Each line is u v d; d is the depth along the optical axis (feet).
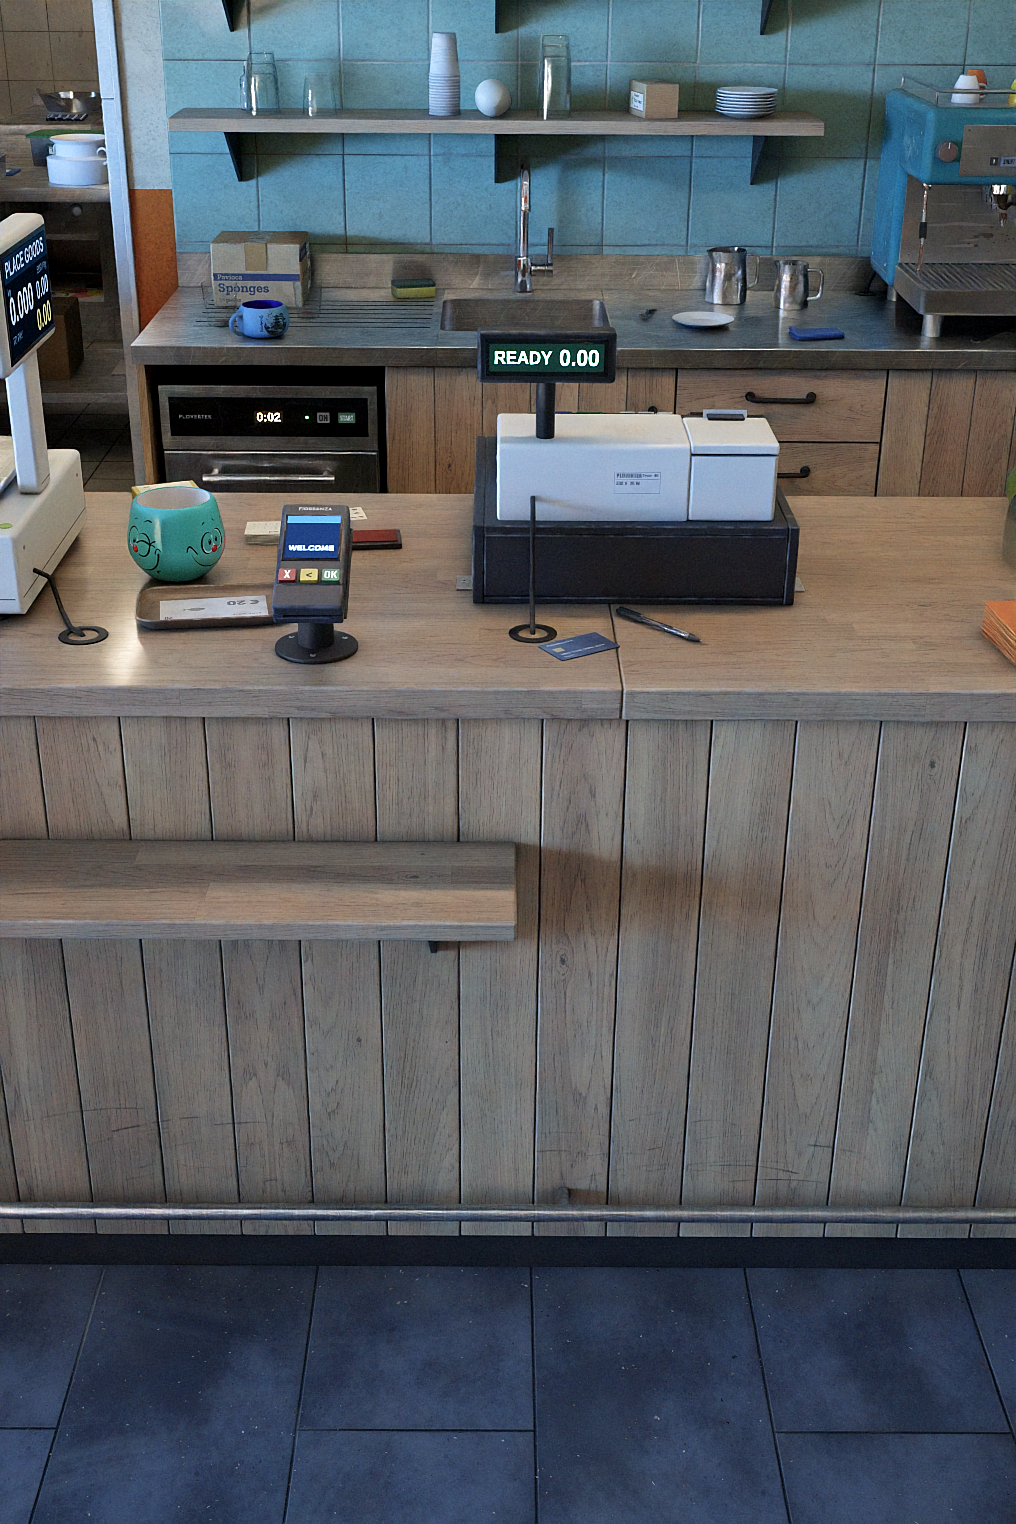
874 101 13.044
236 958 7.210
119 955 7.202
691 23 12.809
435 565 7.774
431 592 7.471
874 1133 7.601
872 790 6.870
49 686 6.571
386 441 13.316
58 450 7.982
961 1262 8.086
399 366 11.976
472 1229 7.836
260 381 12.300
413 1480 7.004
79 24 24.982
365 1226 7.826
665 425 7.387
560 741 6.773
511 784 6.858
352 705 6.601
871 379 12.013
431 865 6.787
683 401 12.081
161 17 12.794
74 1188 7.736
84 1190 7.741
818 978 7.252
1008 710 6.609
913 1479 7.024
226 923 6.410
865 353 11.863
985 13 12.779
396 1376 7.497
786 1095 7.512
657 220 13.420
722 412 7.487
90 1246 8.047
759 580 7.304
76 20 24.959
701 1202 7.767
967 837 6.959
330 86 13.000
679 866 7.018
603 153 13.206
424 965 7.223
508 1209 7.577
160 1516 6.841
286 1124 7.580
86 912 6.458
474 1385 7.454
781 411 12.111
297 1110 7.547
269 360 11.886
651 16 12.789
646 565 7.275
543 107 13.063
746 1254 8.066
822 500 8.651
